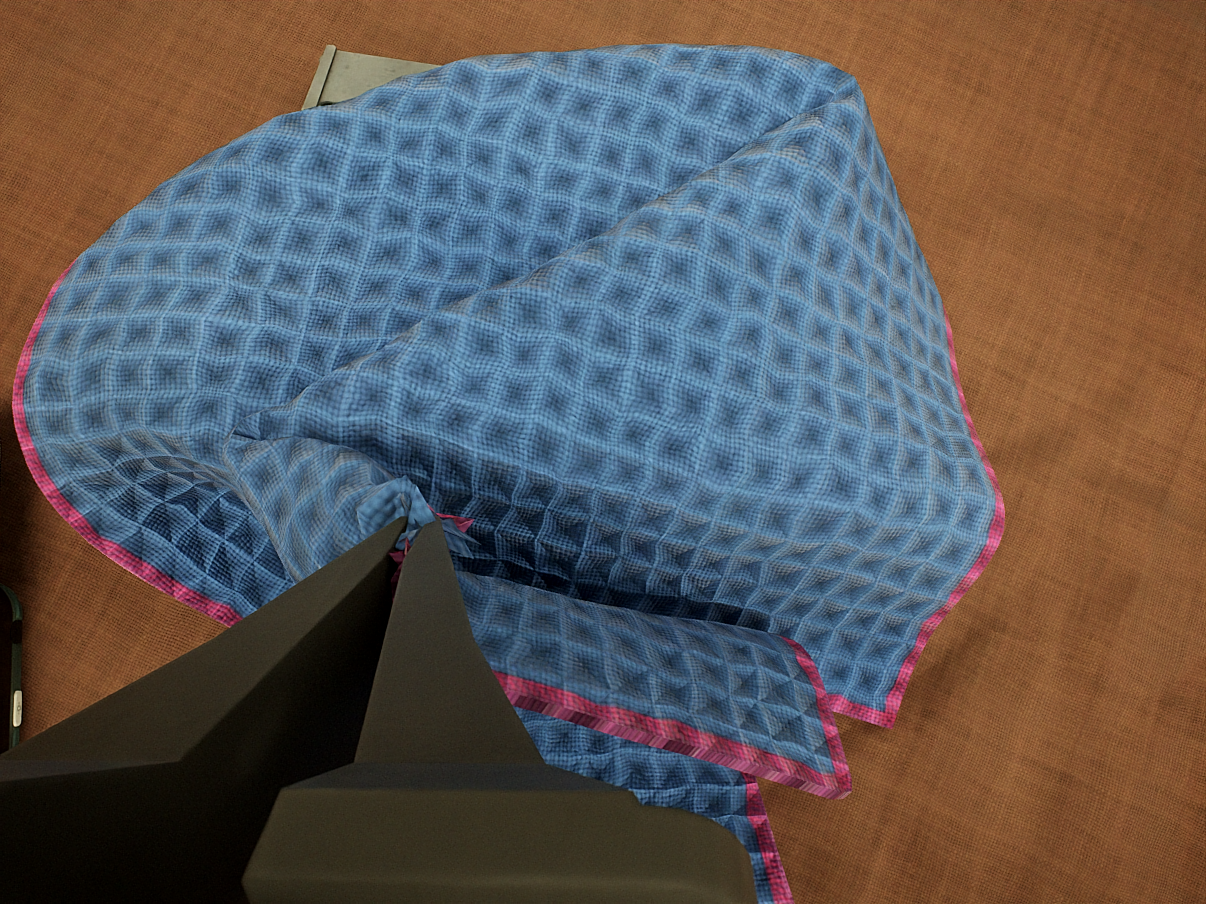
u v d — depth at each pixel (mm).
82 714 78
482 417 161
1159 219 231
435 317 162
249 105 223
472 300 163
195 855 74
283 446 145
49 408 168
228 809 79
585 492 168
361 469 134
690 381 162
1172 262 229
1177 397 223
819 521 172
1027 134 233
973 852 203
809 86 182
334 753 100
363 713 107
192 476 187
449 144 181
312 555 136
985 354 222
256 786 83
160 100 222
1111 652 212
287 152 176
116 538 184
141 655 201
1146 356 225
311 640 92
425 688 81
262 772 84
